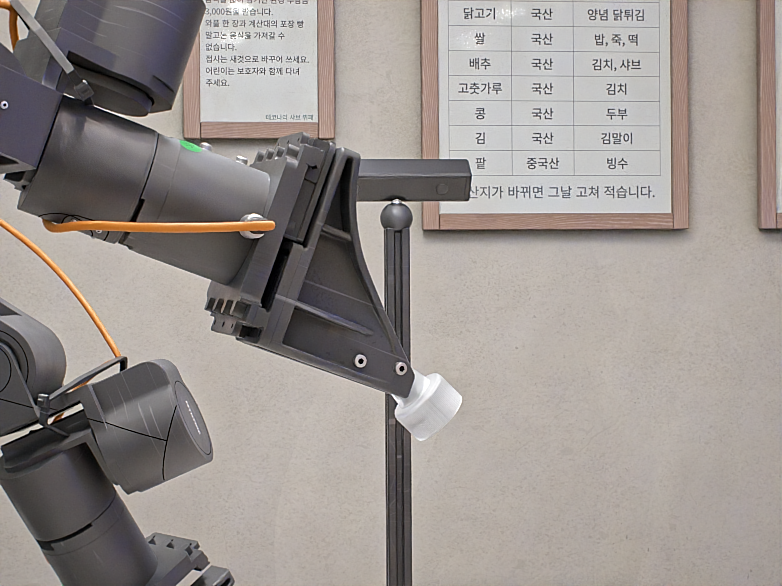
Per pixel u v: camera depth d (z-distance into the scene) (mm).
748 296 2170
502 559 2135
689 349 2161
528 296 2138
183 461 1027
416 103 2121
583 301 2146
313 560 2108
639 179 2143
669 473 2159
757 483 2172
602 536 2149
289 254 807
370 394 2116
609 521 2150
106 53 789
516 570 2137
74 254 2075
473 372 2130
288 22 2093
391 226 1459
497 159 2123
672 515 2159
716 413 2166
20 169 768
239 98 2087
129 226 766
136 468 1024
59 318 2073
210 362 2093
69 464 1027
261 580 2101
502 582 2135
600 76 2137
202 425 1062
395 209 1458
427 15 2103
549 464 2141
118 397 1032
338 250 831
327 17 2089
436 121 2105
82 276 2076
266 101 2091
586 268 2146
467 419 2130
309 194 815
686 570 2162
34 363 1020
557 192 2132
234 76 2086
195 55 2071
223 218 801
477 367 2131
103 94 809
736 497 2169
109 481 1058
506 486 2135
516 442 2137
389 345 842
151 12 798
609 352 2150
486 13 2121
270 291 816
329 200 811
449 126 2116
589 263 2147
